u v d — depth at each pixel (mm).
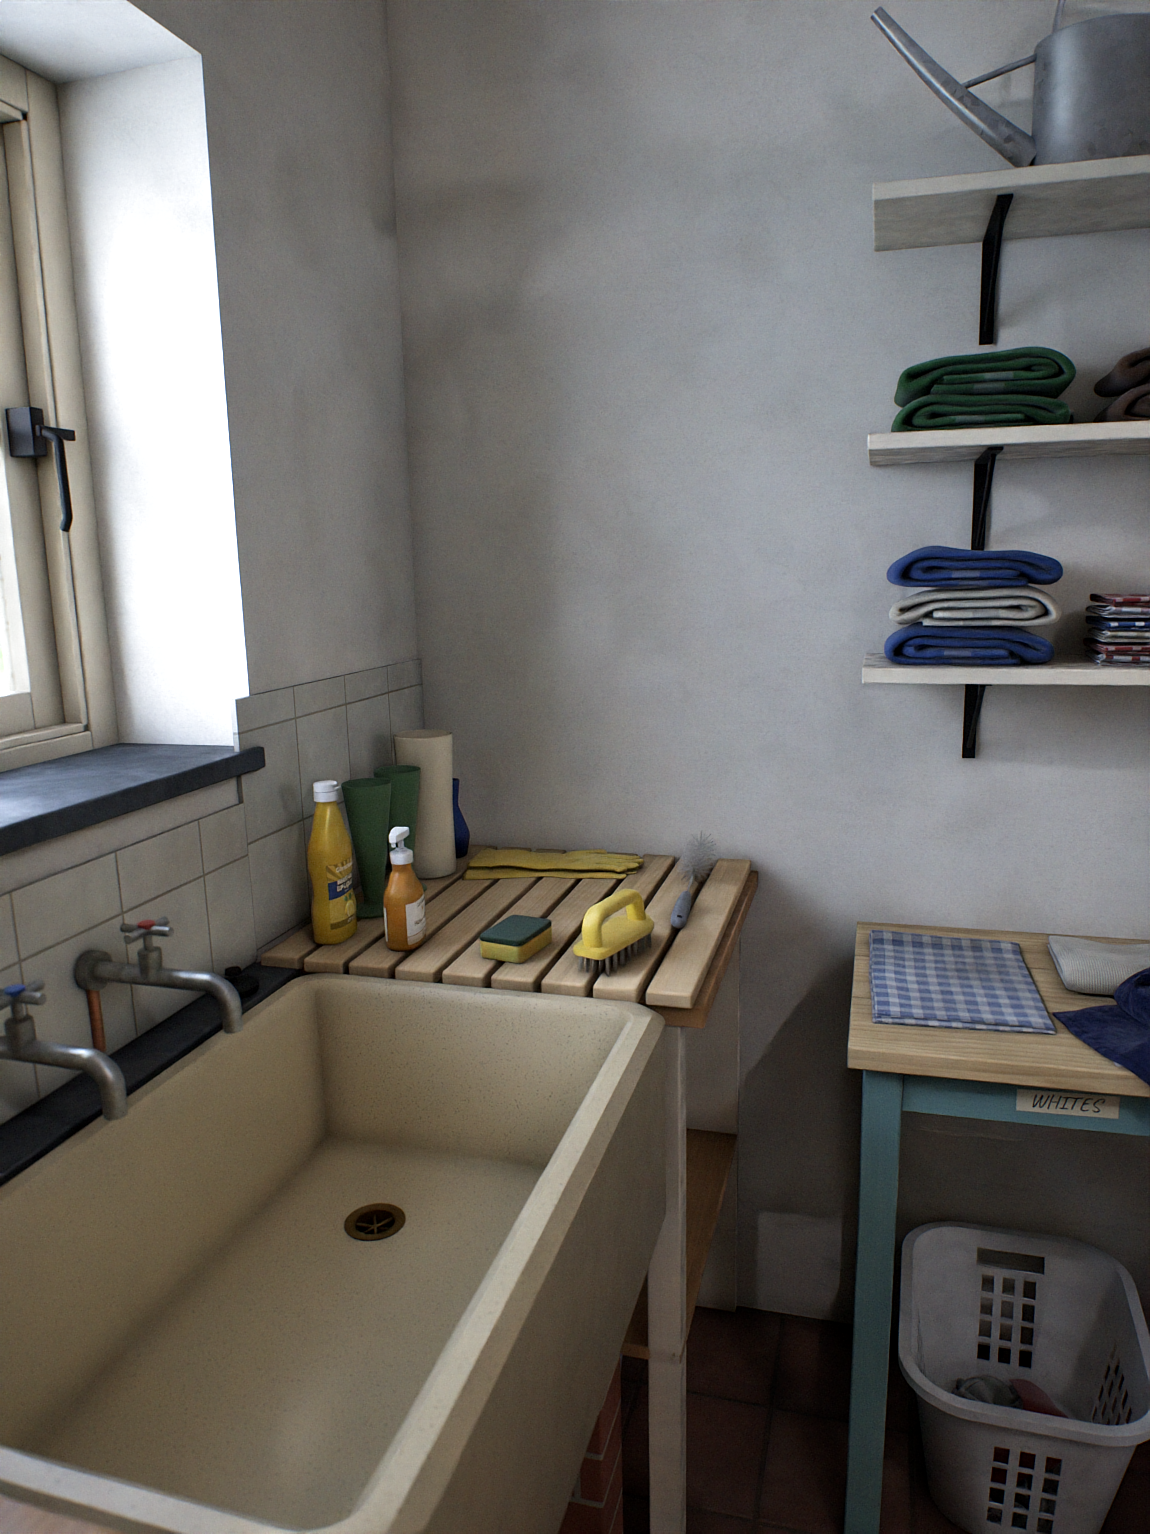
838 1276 1937
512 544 1844
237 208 1352
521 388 1787
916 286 1587
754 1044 1896
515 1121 1319
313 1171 1326
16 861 1037
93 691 1438
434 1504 602
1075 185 1308
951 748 1702
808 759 1771
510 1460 733
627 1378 1831
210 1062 1160
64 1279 943
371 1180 1304
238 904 1394
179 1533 571
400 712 1853
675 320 1695
